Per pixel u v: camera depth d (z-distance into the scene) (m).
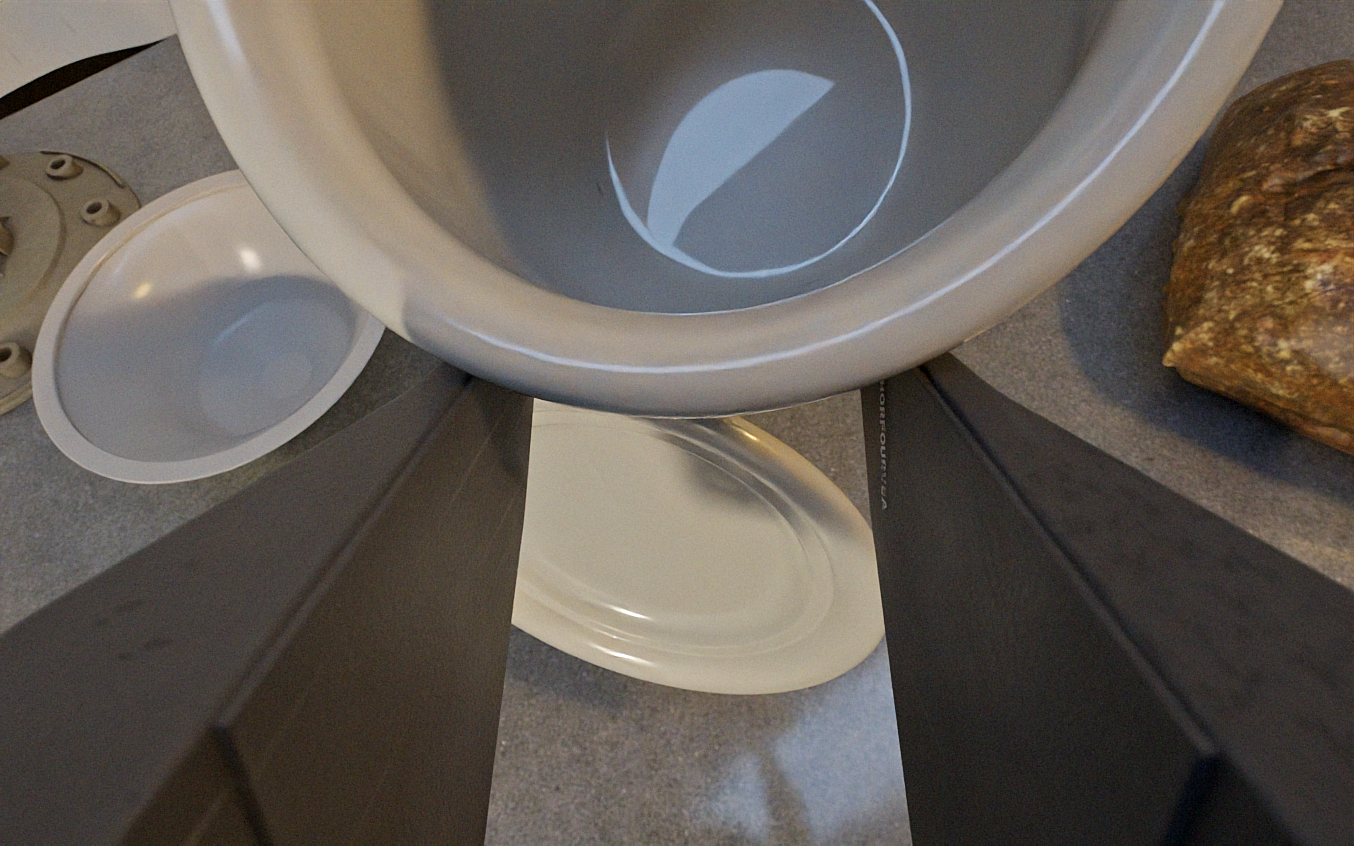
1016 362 0.290
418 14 0.131
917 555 0.083
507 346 0.076
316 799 0.053
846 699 0.242
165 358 0.298
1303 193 0.235
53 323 0.276
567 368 0.076
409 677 0.067
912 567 0.085
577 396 0.077
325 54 0.090
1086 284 0.302
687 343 0.074
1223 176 0.261
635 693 0.248
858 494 0.272
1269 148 0.251
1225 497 0.260
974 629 0.068
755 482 0.143
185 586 0.053
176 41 0.423
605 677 0.251
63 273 0.337
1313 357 0.229
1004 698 0.063
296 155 0.079
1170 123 0.063
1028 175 0.069
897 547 0.090
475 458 0.083
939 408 0.075
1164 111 0.063
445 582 0.075
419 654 0.069
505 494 0.094
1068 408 0.280
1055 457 0.065
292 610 0.051
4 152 0.394
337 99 0.088
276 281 0.315
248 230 0.304
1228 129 0.280
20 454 0.310
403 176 0.098
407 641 0.067
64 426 0.255
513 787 0.239
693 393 0.074
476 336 0.077
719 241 0.191
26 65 0.413
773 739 0.239
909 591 0.086
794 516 0.147
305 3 0.088
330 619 0.054
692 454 0.151
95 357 0.279
